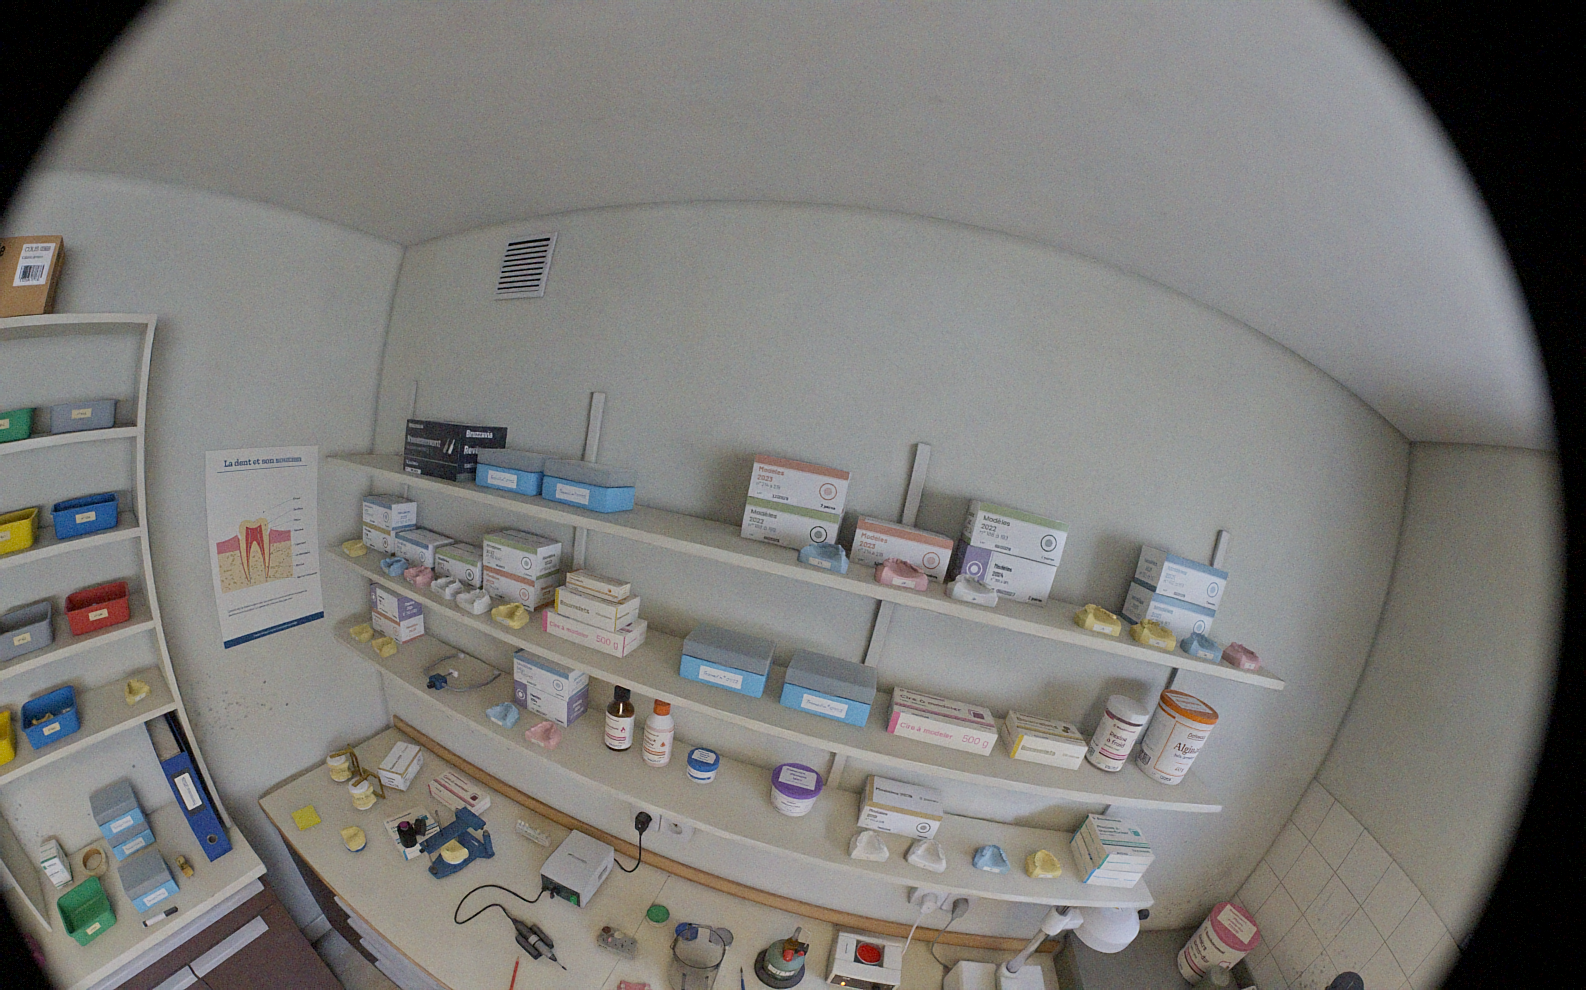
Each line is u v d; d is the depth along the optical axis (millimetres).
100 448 354
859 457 831
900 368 782
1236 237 359
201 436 631
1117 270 625
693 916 997
